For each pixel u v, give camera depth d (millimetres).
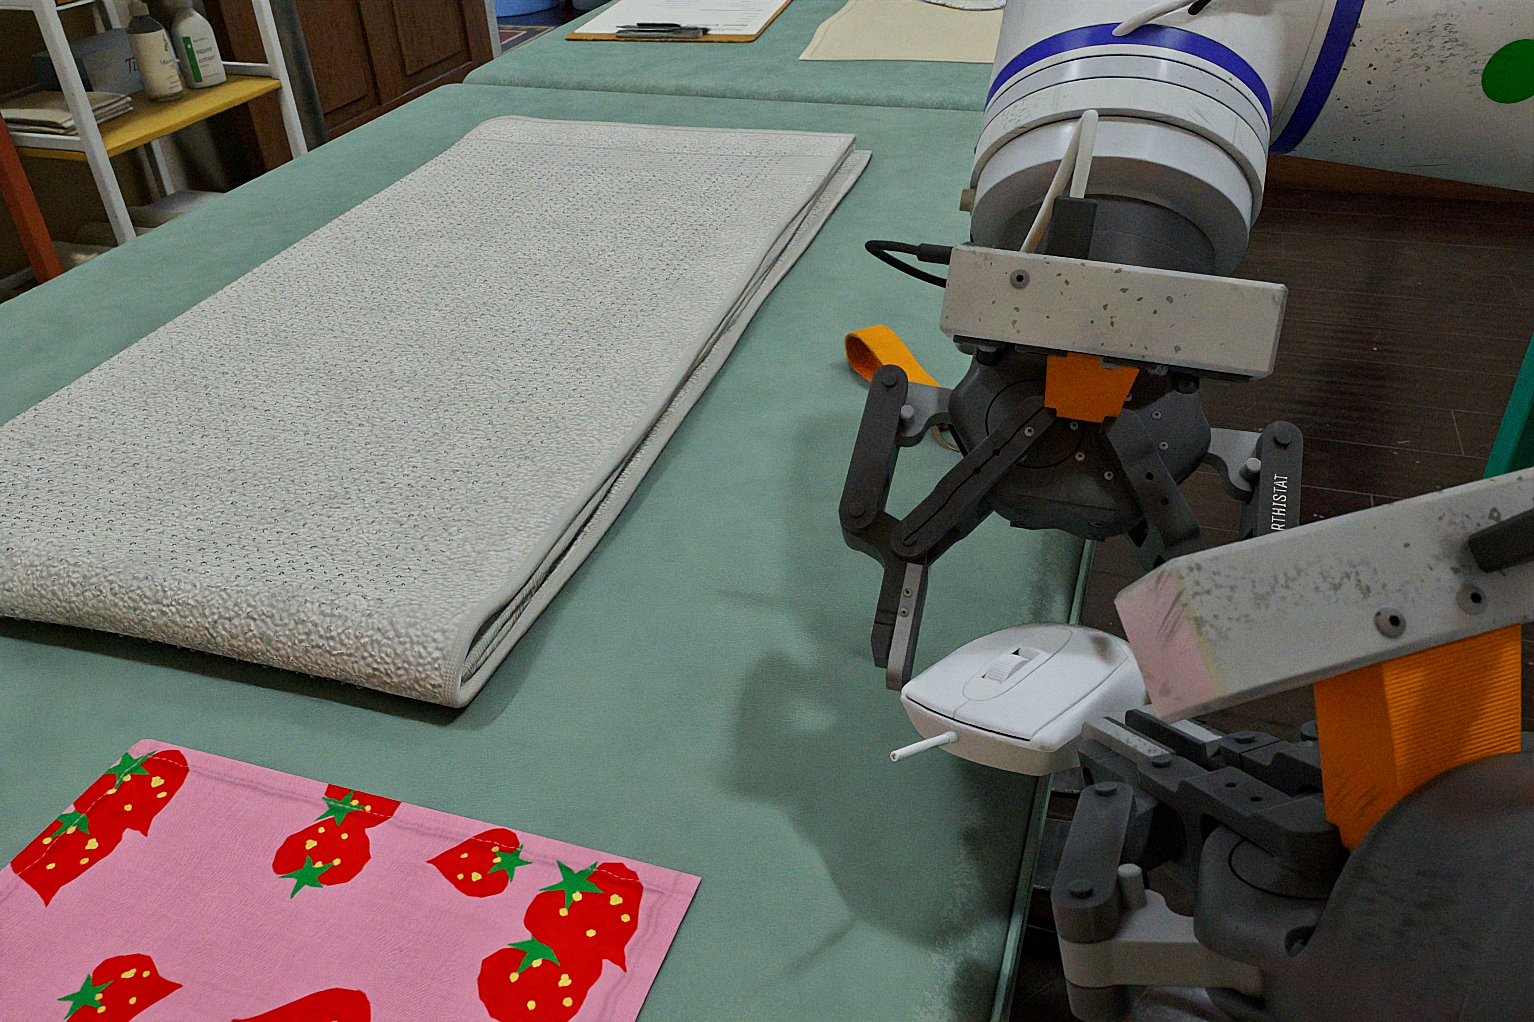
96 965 371
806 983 356
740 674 470
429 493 552
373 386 644
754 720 449
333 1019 352
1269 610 198
